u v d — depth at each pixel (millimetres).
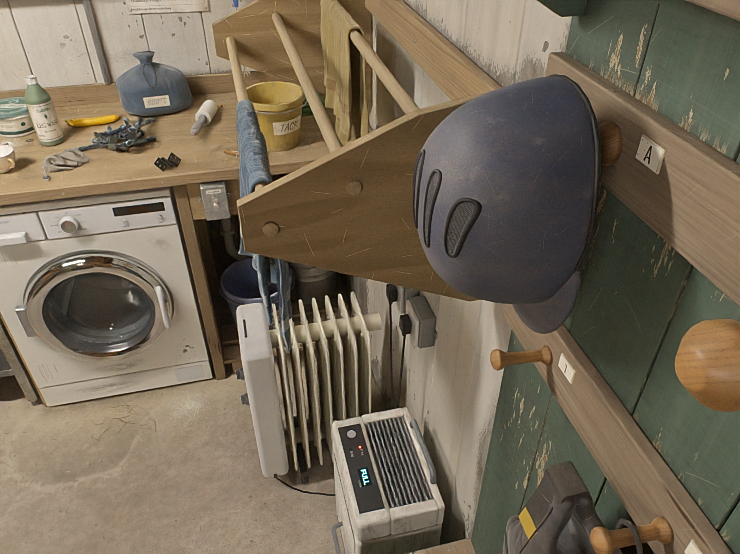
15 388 2337
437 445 1587
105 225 1861
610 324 689
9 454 2099
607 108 604
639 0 565
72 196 1760
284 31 1390
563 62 670
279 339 1672
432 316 1422
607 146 594
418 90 1305
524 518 719
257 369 1638
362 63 1265
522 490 1018
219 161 1871
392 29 1350
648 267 608
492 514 1185
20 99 2041
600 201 673
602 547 584
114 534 1868
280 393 2319
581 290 745
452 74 1039
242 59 1569
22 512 1926
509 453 1050
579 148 523
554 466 681
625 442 660
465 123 547
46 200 1791
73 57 2141
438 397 1509
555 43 748
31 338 2046
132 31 2137
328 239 888
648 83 568
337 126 1634
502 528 1141
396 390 1993
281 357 1661
